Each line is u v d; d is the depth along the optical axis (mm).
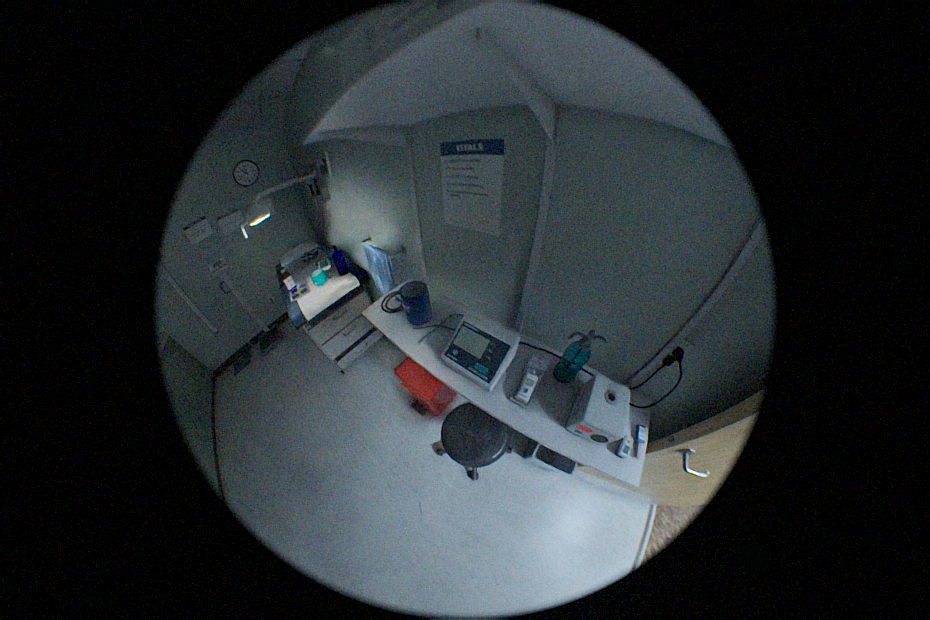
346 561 438
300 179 622
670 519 424
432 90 201
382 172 657
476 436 776
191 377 756
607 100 150
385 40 128
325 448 1006
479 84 183
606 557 409
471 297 781
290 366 1513
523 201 431
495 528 695
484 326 576
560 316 560
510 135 337
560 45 71
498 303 704
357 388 1434
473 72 146
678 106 80
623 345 454
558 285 508
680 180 178
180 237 599
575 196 345
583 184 317
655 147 178
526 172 378
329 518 629
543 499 807
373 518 700
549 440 410
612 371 524
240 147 771
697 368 297
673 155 163
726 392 233
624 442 340
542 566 467
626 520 552
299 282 1233
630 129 188
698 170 144
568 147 286
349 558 458
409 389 1034
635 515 555
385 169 637
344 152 719
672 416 408
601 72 92
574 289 481
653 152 186
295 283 1175
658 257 285
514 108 287
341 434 1116
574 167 306
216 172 690
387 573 434
